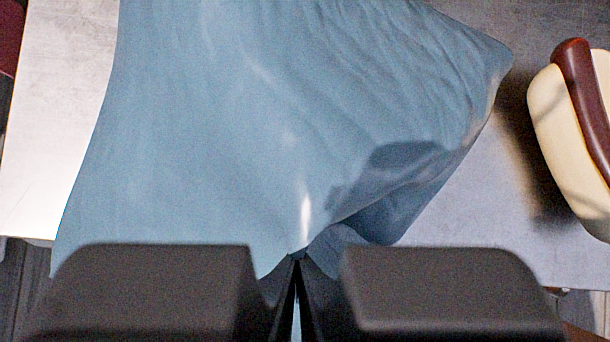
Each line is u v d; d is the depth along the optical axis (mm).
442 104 168
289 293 106
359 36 169
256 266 168
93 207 214
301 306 120
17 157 270
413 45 183
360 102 150
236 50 145
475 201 286
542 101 259
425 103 164
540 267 285
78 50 279
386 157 146
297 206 135
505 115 294
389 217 195
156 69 178
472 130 179
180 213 184
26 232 266
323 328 65
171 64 168
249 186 150
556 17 303
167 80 174
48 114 274
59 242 236
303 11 156
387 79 163
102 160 212
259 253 165
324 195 134
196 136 168
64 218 232
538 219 288
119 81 206
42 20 280
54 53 278
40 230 267
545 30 301
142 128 195
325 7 164
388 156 147
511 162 291
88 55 279
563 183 267
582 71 251
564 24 303
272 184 141
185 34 157
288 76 142
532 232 287
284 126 139
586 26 304
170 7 160
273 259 161
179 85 168
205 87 155
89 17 282
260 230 160
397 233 202
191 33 155
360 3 181
